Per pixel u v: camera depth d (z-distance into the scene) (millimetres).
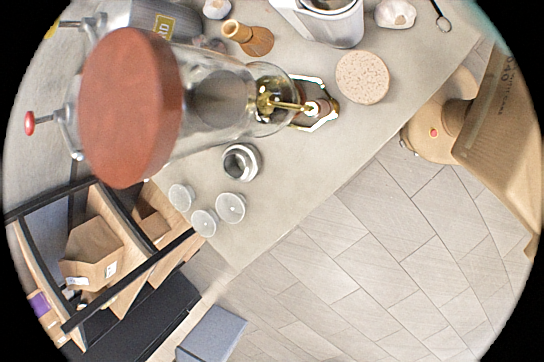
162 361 3508
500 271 1055
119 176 111
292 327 1813
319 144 396
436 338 1380
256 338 2032
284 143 416
